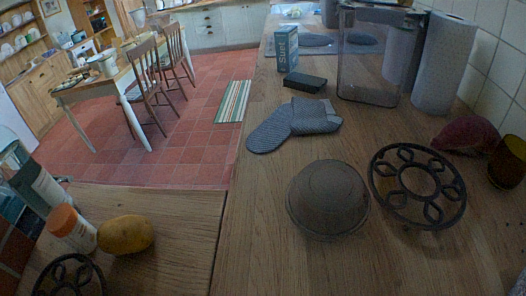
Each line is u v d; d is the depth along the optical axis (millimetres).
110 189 379
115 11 3595
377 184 333
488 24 333
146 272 258
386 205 280
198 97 2524
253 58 3289
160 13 3150
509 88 309
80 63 3107
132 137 2072
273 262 262
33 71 2119
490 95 374
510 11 253
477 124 303
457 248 226
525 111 271
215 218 320
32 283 218
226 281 248
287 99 551
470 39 314
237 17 3250
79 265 258
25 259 247
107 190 378
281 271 252
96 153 1943
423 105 455
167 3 3555
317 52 768
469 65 435
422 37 424
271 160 400
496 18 302
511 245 196
